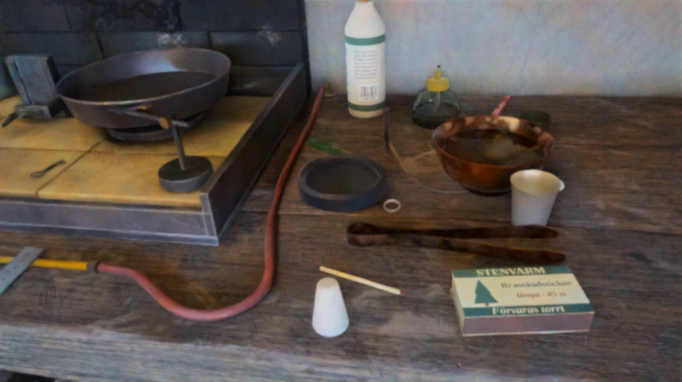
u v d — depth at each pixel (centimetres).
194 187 58.5
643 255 52.8
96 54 98.0
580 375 40.8
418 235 55.2
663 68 86.7
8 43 100.0
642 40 85.0
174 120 55.9
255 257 55.9
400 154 74.9
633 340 43.5
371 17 78.7
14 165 66.6
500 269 48.6
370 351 43.9
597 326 45.1
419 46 91.9
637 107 85.1
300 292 50.7
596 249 54.1
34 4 94.7
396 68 94.8
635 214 59.1
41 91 79.5
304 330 46.4
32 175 64.0
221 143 69.2
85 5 93.0
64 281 54.0
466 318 43.7
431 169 70.7
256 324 47.3
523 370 41.5
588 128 79.2
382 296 49.6
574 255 53.4
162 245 58.6
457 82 94.2
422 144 77.3
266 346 45.0
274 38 90.2
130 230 58.9
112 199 58.9
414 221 60.1
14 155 69.3
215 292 51.4
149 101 63.8
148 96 74.8
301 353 44.2
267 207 64.4
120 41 95.6
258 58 92.7
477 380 41.5
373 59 81.1
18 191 60.9
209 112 79.2
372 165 68.5
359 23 78.7
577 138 76.4
